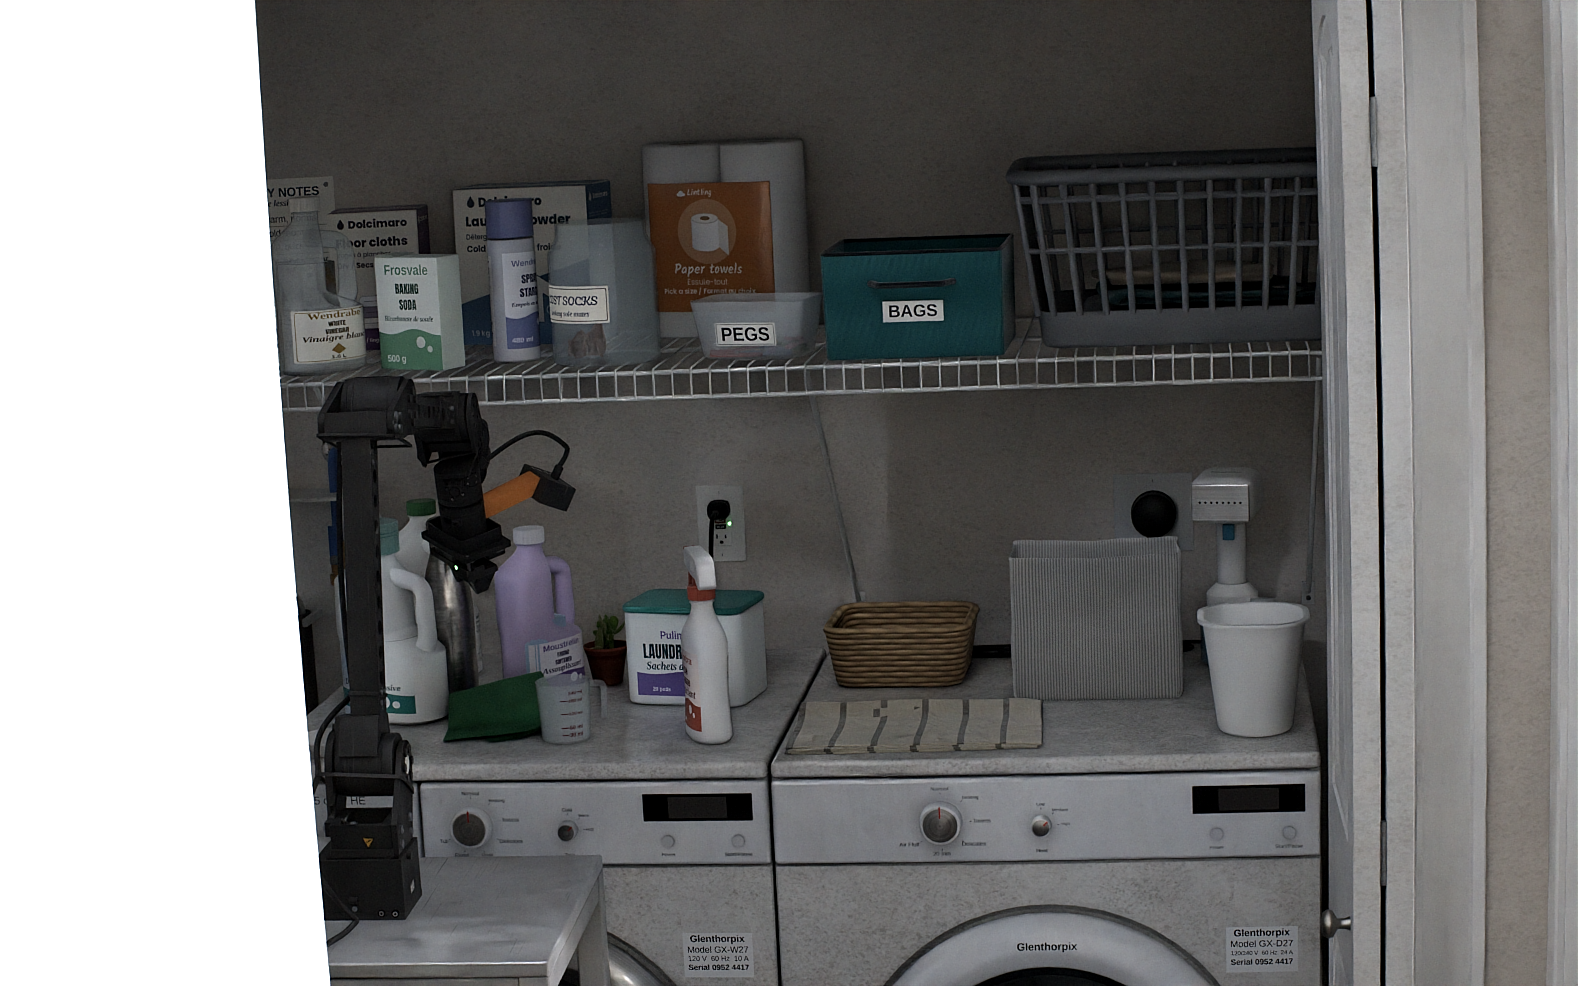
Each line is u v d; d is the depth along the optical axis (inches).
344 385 124.79
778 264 162.12
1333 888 130.59
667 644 155.16
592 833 144.86
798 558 172.85
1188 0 164.26
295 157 172.81
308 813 62.83
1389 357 114.58
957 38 166.40
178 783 56.77
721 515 171.24
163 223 56.50
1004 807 141.80
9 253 50.12
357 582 121.51
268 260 61.04
